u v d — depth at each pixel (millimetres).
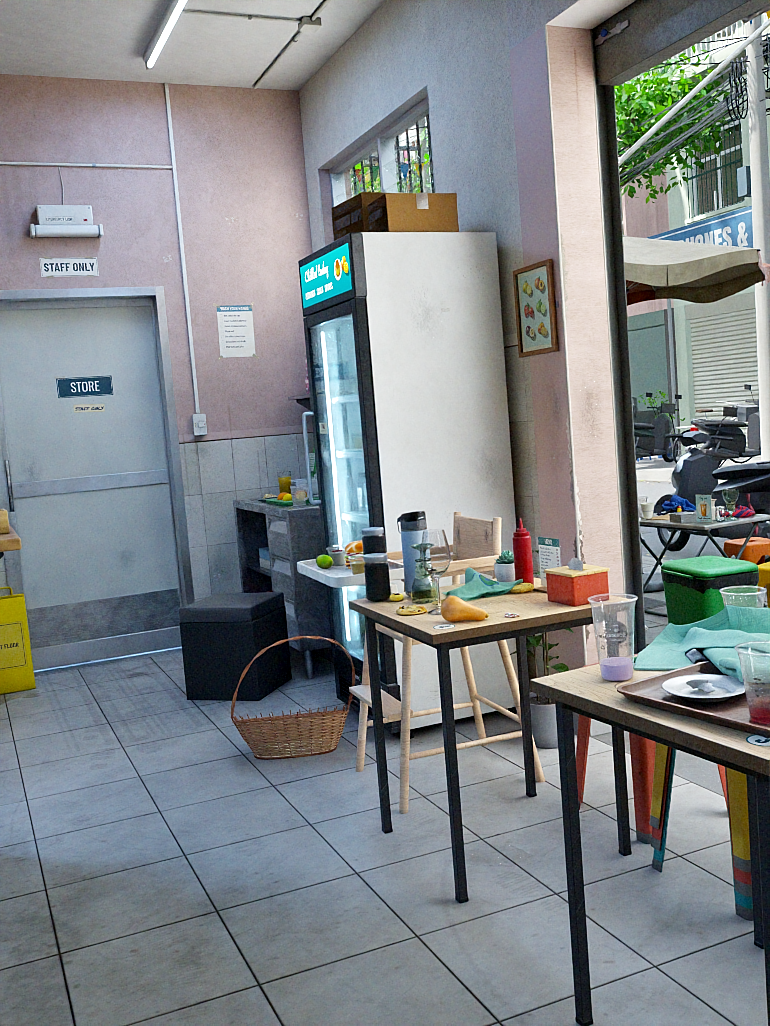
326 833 3104
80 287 5463
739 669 1797
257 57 5310
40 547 5566
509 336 4021
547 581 2779
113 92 5479
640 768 2866
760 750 1520
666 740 1726
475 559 3278
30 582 5554
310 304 4177
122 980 2359
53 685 5268
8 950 2541
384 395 3795
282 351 5936
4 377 5447
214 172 5721
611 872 2701
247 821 3248
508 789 3342
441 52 4278
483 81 3991
